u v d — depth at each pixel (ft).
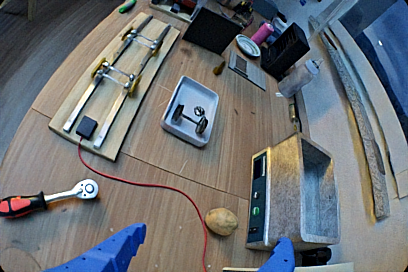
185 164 1.199
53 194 0.763
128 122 1.087
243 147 1.488
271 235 0.985
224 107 1.571
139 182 1.018
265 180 1.223
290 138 1.176
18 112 2.826
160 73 1.407
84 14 4.611
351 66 1.971
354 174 1.436
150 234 0.925
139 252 0.855
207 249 1.026
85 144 0.914
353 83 1.852
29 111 0.833
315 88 2.273
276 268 0.228
